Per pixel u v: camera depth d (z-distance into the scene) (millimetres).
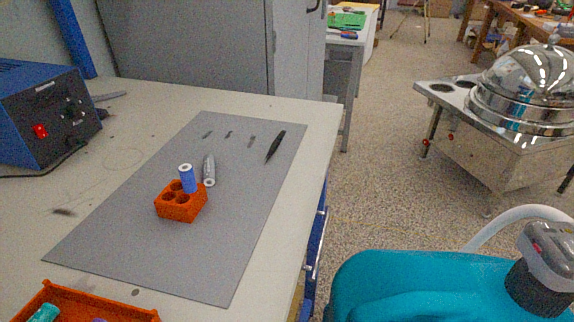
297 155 552
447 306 583
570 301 510
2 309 322
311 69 1351
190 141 581
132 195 460
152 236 399
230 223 418
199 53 849
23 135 462
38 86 472
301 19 1032
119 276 352
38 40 728
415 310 586
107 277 352
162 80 930
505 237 1554
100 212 431
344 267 804
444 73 3397
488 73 1594
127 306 302
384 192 1814
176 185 443
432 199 1771
